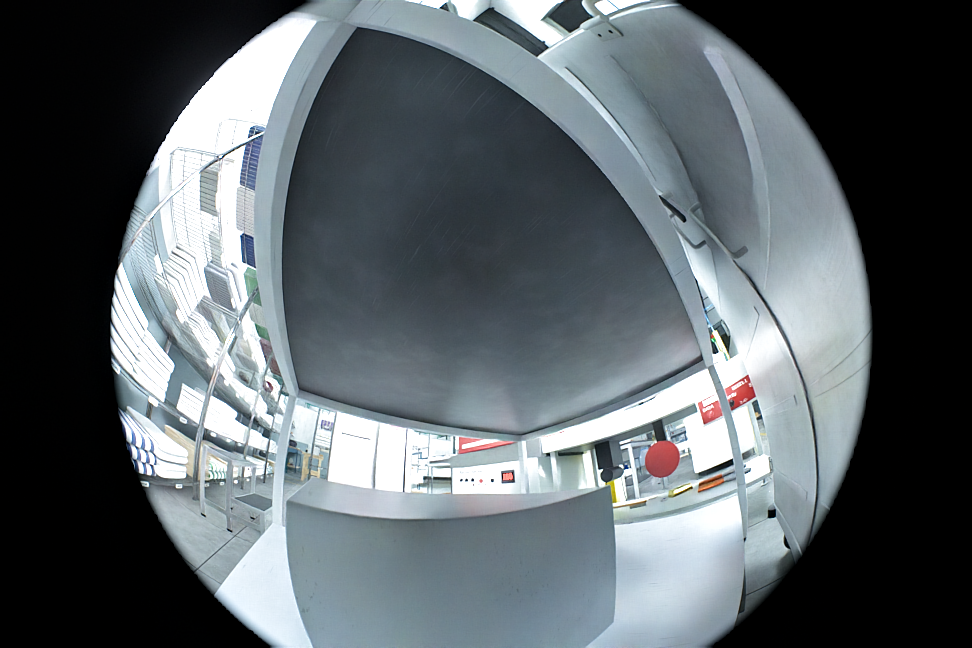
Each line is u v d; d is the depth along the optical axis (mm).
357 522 112
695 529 368
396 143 199
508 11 1091
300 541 76
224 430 855
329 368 640
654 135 239
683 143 181
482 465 1933
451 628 83
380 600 78
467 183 255
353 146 189
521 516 193
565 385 796
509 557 158
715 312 7121
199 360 636
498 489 1667
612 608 155
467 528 157
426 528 139
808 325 88
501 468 1738
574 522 224
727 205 188
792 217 60
